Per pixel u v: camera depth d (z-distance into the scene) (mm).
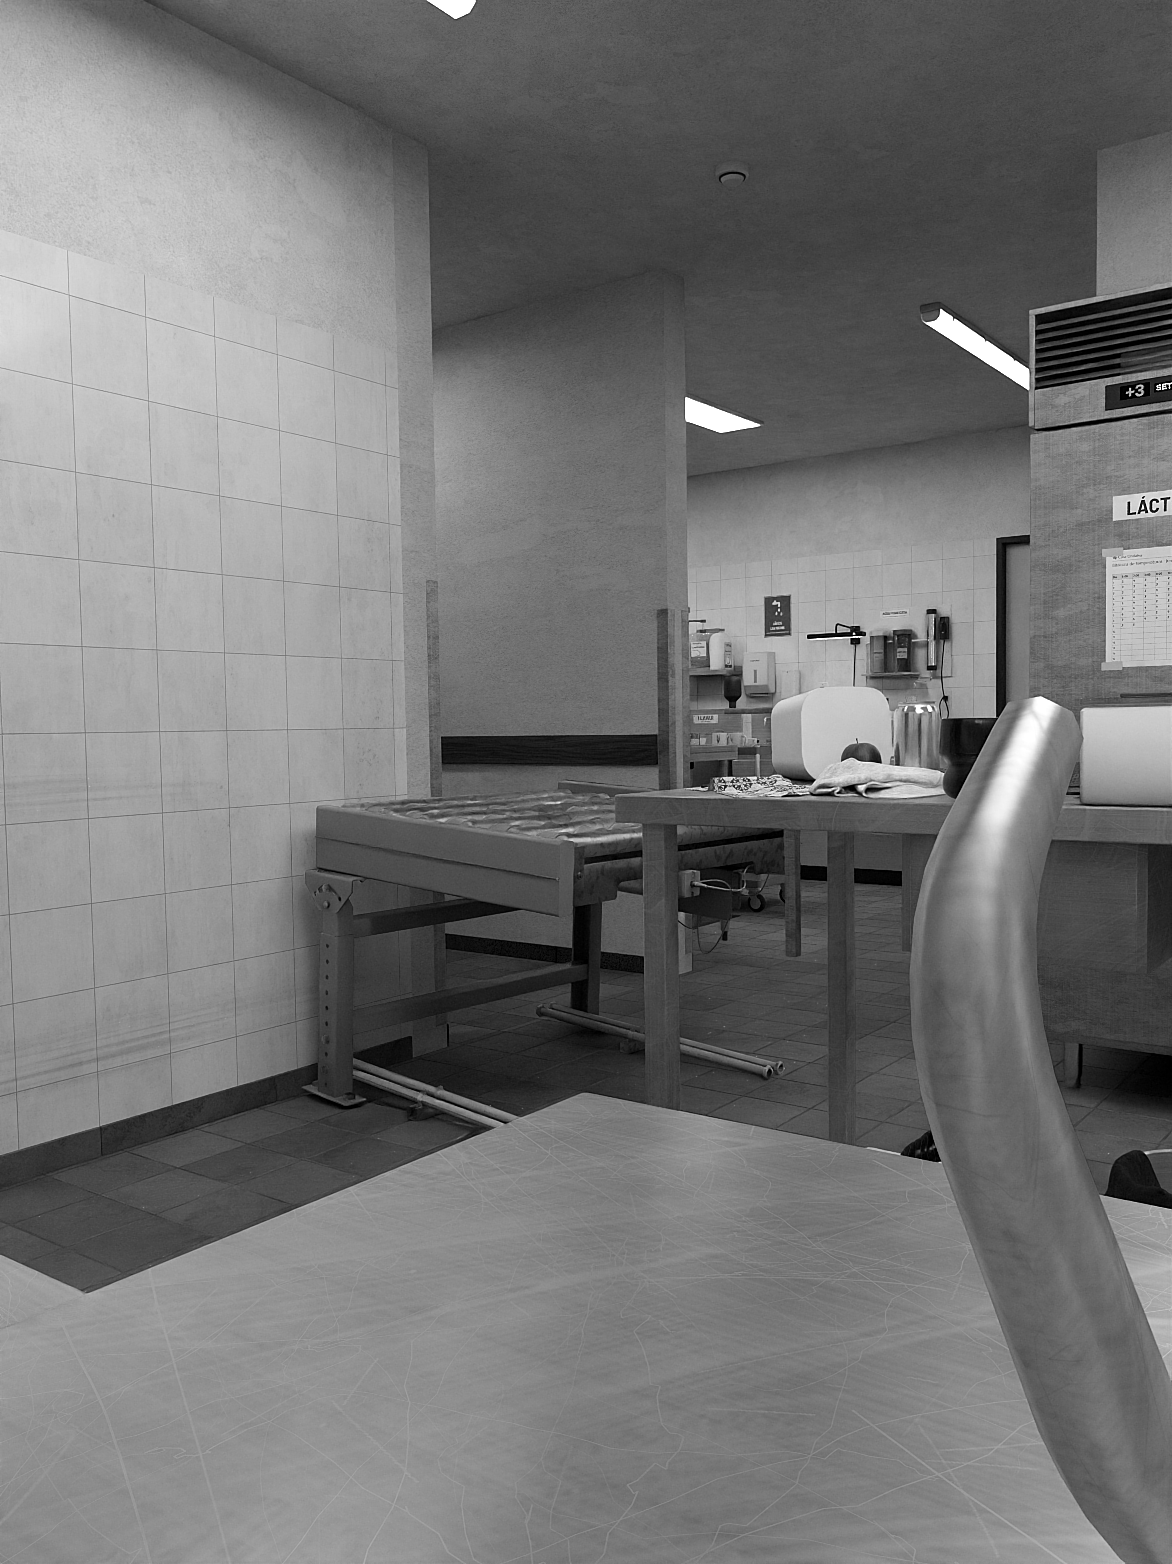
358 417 3610
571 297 5123
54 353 2864
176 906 3153
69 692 2910
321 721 3521
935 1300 218
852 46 3283
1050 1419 129
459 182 4067
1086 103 3607
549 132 3733
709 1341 205
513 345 5313
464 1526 158
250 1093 3333
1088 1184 124
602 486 5081
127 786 3035
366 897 3671
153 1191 2754
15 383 2792
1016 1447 174
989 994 121
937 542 7911
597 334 5056
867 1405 185
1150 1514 127
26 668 2825
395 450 3730
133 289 3022
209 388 3201
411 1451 175
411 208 3764
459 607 5570
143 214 3040
